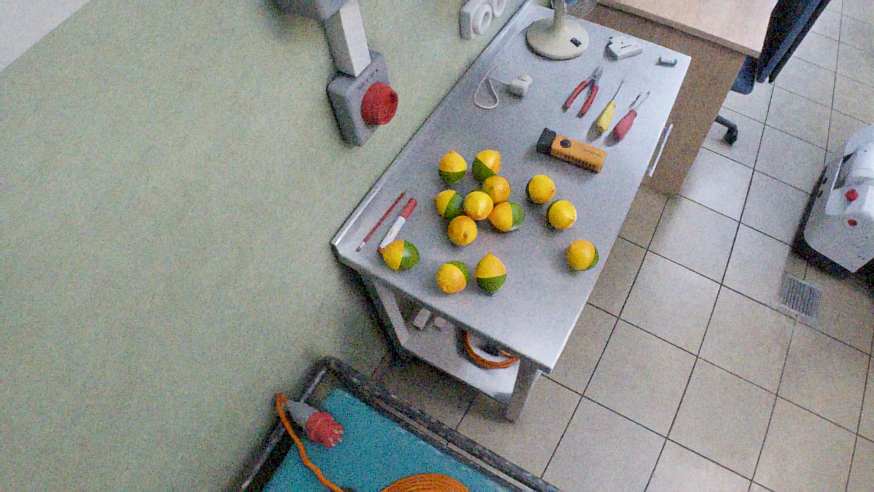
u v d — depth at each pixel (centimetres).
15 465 49.9
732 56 128.6
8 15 33.8
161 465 75.9
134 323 60.0
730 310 161.8
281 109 69.2
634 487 136.3
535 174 106.4
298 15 63.7
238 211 70.2
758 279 166.7
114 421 62.6
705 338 157.8
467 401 154.6
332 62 74.6
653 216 183.8
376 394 97.8
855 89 212.0
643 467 139.0
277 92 67.0
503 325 89.8
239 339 83.1
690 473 136.5
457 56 111.6
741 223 179.2
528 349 87.1
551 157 108.5
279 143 72.1
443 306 92.6
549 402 152.2
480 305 92.1
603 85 119.1
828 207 150.4
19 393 47.6
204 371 77.4
